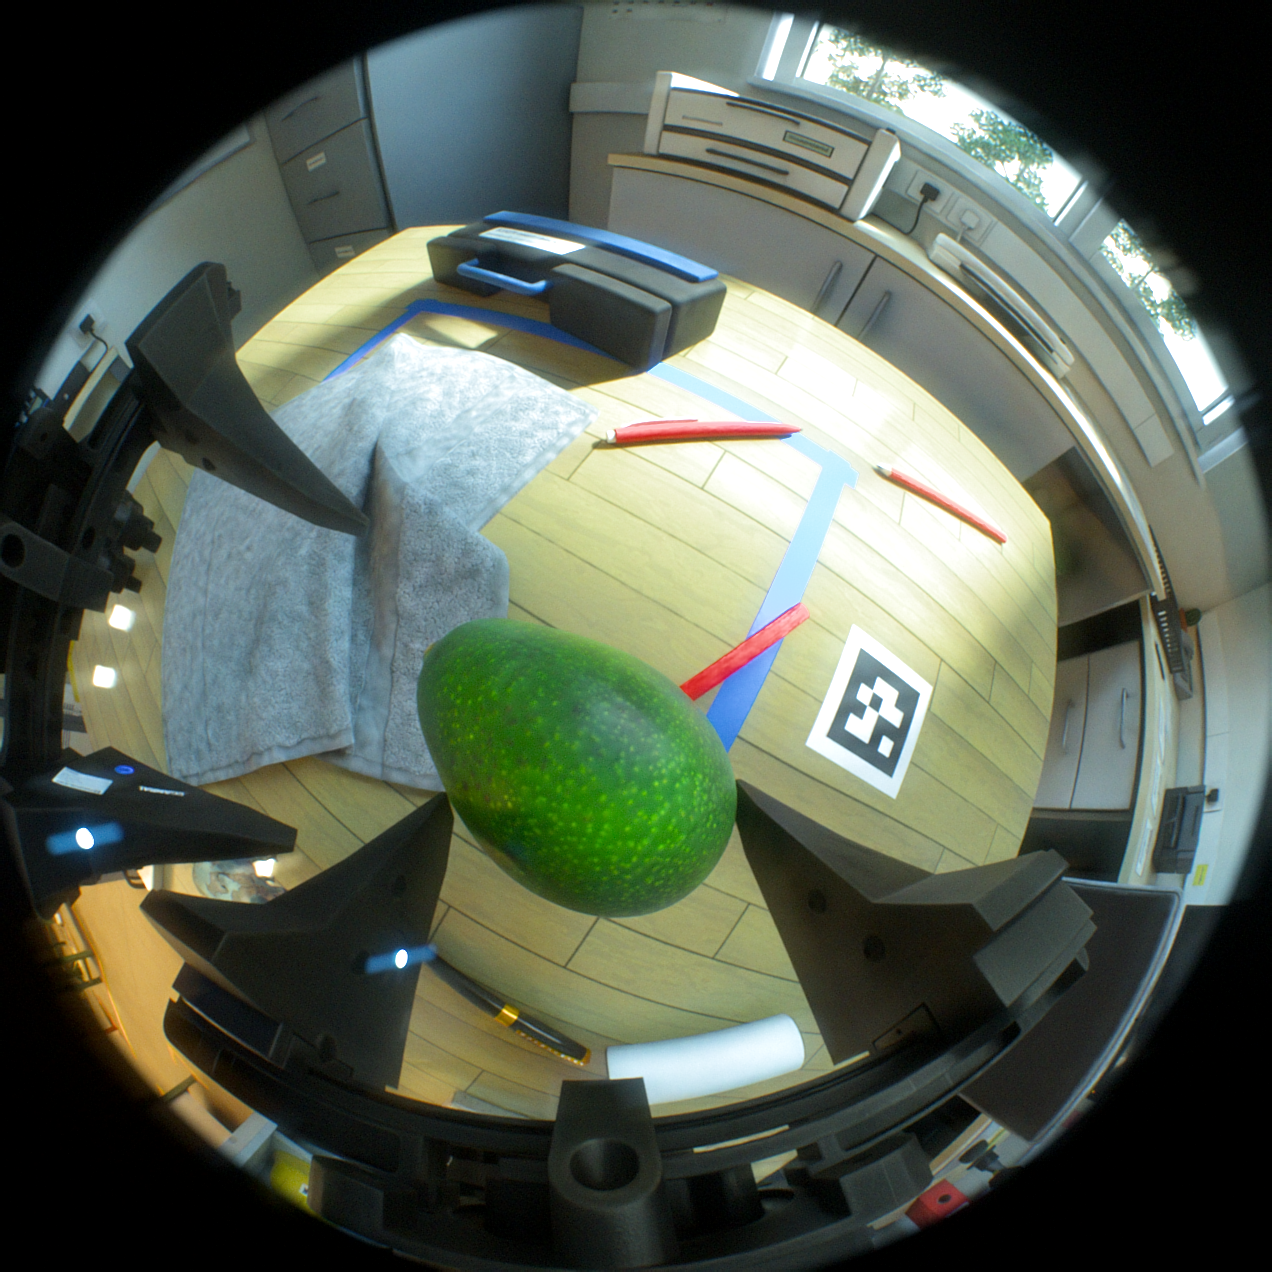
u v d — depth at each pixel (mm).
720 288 203
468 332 240
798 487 231
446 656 93
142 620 157
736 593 209
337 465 186
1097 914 167
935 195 205
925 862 186
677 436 222
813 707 200
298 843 153
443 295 254
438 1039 134
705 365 249
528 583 199
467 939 156
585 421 220
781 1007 159
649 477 220
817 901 61
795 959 67
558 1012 150
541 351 239
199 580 171
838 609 215
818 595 215
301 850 153
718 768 87
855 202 232
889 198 303
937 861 187
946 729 207
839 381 267
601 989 157
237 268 258
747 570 213
